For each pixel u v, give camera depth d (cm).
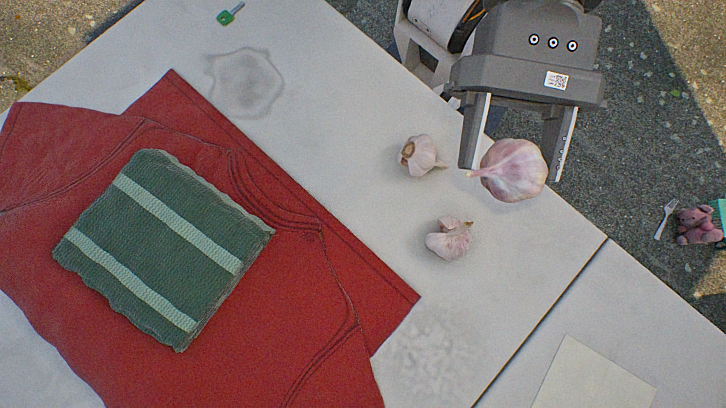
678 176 126.9
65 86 51.8
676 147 129.2
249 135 50.4
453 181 49.3
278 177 48.7
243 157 48.8
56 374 43.6
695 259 120.7
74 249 42.1
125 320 42.8
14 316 45.0
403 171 49.5
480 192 49.0
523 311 45.7
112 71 52.4
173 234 42.3
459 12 60.6
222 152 48.9
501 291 46.2
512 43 25.7
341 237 47.0
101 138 49.2
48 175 48.3
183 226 42.6
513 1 25.4
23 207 46.7
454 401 43.4
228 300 44.6
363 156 49.9
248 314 44.3
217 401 41.3
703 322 45.6
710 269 120.0
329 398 42.7
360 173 49.4
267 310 44.5
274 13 54.7
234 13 54.5
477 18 60.7
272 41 53.7
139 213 42.6
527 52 25.9
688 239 117.6
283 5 55.0
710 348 44.9
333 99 51.7
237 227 42.8
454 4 60.2
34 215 45.9
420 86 52.3
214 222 42.6
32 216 45.8
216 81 52.2
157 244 42.5
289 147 50.1
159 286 41.3
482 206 48.5
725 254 121.2
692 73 135.7
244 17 54.5
